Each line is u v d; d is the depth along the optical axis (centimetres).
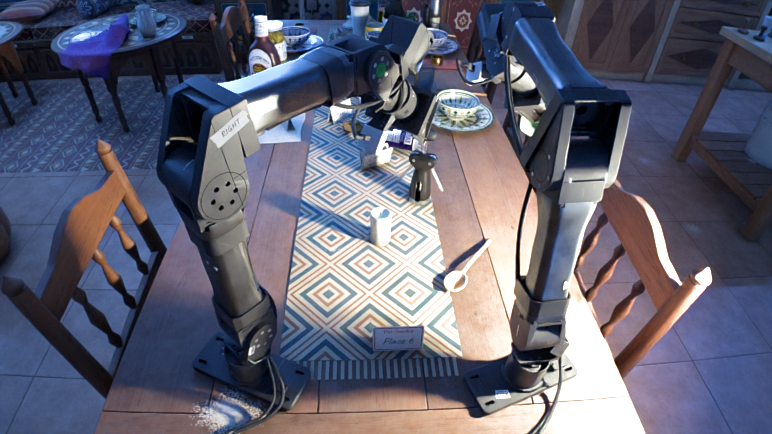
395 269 89.0
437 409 67.5
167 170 44.8
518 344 65.5
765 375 153.3
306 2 364.1
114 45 227.6
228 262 51.7
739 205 235.8
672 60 351.6
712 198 239.5
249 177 110.6
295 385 68.0
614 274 191.7
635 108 322.8
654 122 307.2
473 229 99.4
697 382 151.5
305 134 127.5
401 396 68.7
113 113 282.8
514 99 79.0
